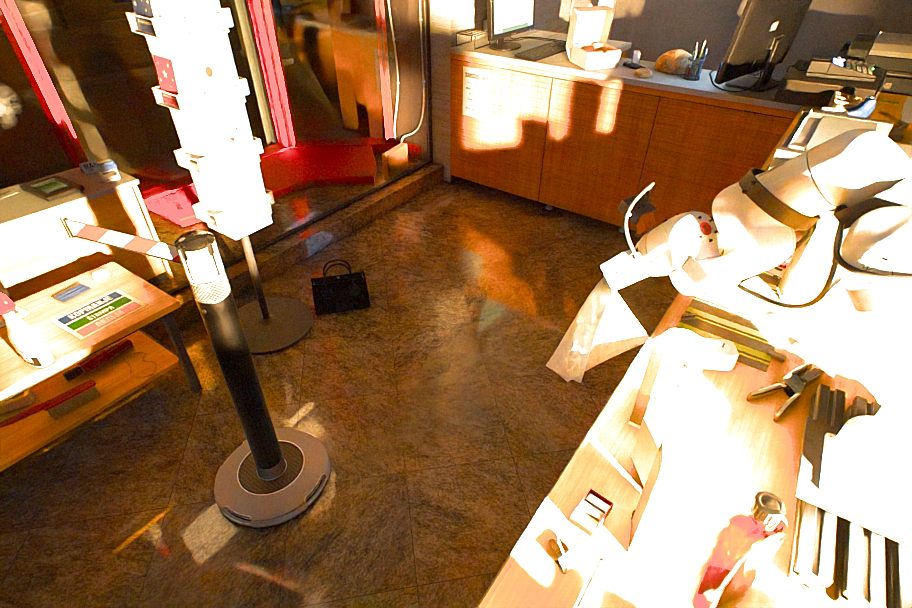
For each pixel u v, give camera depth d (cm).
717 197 74.9
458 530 174.6
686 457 65.8
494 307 269.6
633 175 303.6
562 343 109.2
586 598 59.3
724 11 396.0
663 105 276.1
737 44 240.1
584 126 306.1
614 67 295.6
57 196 218.4
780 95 244.2
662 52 432.1
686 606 71.7
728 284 76.9
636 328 115.0
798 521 79.8
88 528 175.0
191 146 196.3
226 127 190.8
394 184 355.9
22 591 160.1
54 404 186.7
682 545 78.3
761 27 240.1
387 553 168.4
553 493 84.6
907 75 255.8
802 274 121.8
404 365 235.4
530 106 319.5
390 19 345.5
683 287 79.9
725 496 84.7
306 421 209.9
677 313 121.7
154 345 219.2
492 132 344.1
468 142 359.1
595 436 93.6
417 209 353.5
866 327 60.6
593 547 77.7
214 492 183.3
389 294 277.5
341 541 171.4
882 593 69.8
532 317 263.5
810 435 88.7
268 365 234.6
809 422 90.9
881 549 74.3
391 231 329.9
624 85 282.2
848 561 73.0
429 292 279.3
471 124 350.5
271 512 174.9
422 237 324.5
